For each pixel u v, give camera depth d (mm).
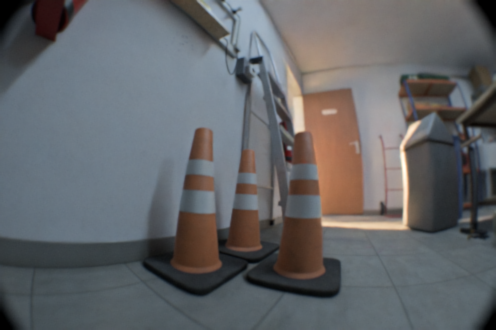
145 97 520
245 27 1170
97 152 383
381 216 1788
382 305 232
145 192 525
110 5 307
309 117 2670
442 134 701
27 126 184
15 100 134
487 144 735
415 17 992
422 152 797
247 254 623
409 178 943
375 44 1821
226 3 883
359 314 228
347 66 2526
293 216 475
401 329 137
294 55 2520
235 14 976
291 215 482
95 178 376
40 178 227
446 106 1308
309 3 1463
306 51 2381
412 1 790
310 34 2003
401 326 145
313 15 1645
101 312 173
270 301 329
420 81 1488
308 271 418
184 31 642
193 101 726
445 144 688
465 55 890
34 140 208
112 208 417
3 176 121
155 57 534
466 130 540
